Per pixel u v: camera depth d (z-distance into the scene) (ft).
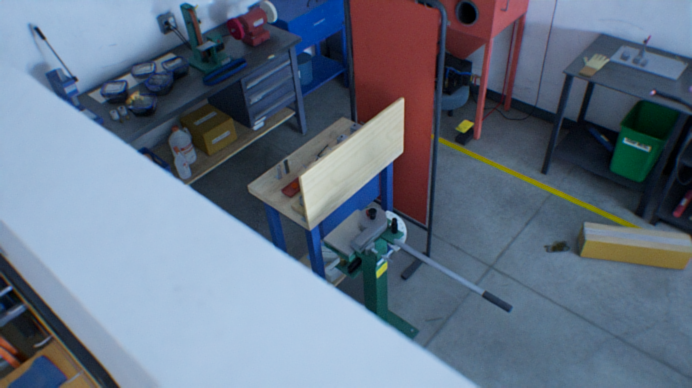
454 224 11.905
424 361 1.091
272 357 1.115
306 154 9.282
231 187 13.143
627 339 9.700
